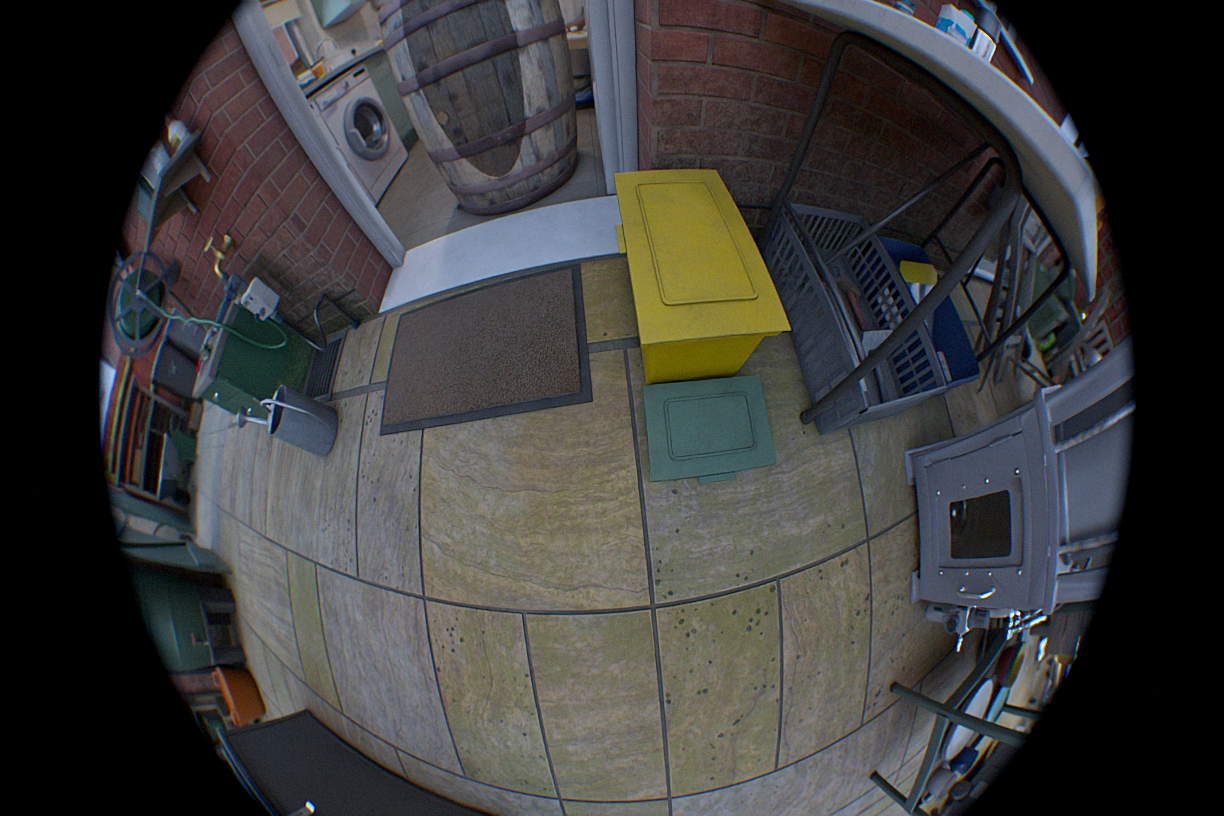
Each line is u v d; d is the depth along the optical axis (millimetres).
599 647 514
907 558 484
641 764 384
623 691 471
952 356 572
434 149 682
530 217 960
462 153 695
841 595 492
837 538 543
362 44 785
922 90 218
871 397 648
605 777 369
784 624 492
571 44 926
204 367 326
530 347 748
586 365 732
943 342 609
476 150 696
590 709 455
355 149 891
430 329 801
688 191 560
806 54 292
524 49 480
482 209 955
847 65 275
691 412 597
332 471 677
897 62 116
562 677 488
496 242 929
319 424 646
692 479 629
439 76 440
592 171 1043
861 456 604
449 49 381
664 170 595
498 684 478
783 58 317
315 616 490
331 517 623
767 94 407
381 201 1238
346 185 564
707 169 612
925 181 466
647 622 528
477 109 574
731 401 598
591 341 760
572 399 704
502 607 551
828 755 299
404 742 361
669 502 616
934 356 475
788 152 537
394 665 471
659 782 354
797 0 140
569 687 478
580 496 633
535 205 985
